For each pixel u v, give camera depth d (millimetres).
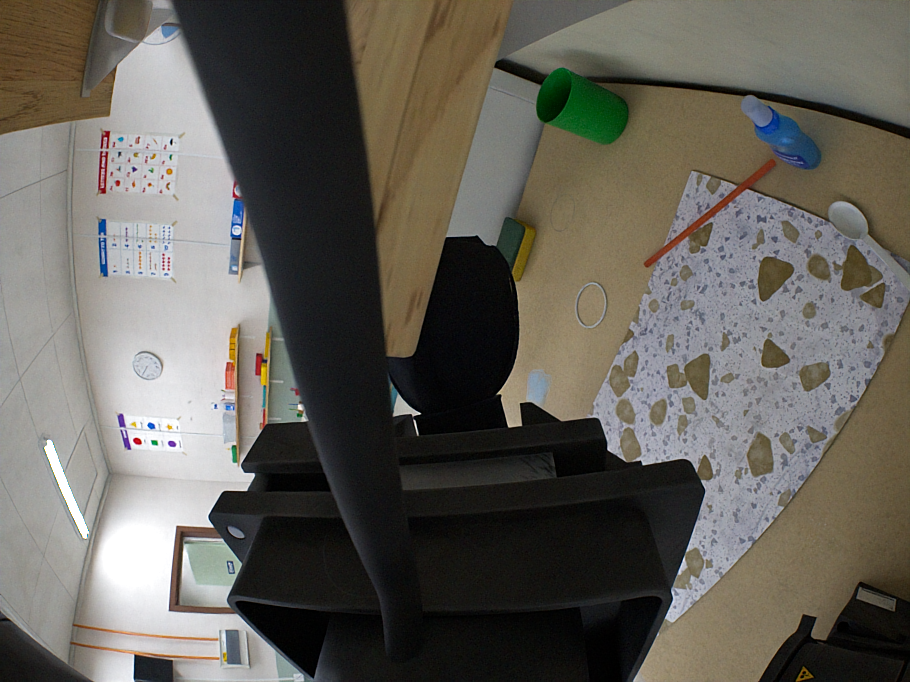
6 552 1491
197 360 3481
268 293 3428
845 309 247
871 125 224
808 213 276
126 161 2467
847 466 234
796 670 125
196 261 3069
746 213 336
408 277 60
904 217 194
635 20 293
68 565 2341
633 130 476
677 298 415
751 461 318
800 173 281
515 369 704
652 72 423
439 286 145
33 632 1513
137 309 3052
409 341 66
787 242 297
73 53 281
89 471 3111
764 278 320
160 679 2063
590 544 67
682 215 409
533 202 684
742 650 277
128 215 2671
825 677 108
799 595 245
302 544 77
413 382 137
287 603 65
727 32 234
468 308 140
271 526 82
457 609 61
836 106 240
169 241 2895
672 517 74
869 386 225
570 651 63
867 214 225
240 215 2906
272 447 101
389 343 65
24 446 1949
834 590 216
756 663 258
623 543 66
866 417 225
